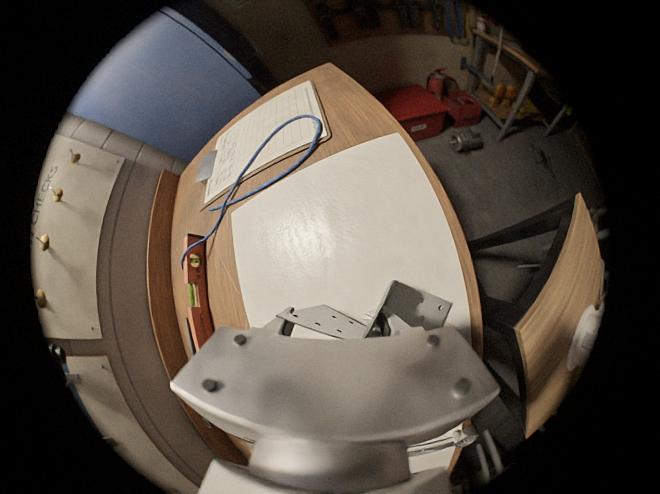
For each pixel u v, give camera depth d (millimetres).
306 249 180
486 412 379
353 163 170
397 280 140
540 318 57
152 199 326
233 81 250
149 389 142
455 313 113
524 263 547
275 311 187
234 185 238
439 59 405
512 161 587
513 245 611
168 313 296
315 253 175
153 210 317
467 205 798
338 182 174
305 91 218
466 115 655
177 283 319
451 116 763
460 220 816
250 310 203
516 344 80
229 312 222
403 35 299
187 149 402
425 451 66
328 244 171
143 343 199
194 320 210
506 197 646
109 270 168
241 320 210
